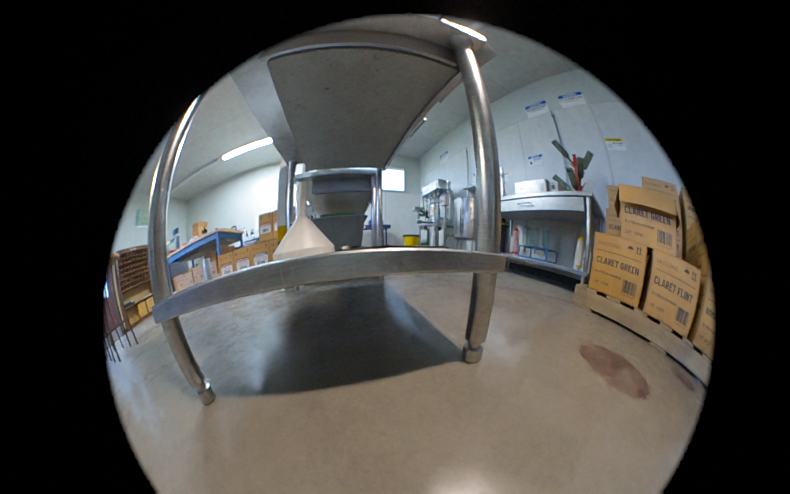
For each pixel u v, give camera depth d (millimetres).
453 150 2467
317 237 241
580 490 58
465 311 560
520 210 1217
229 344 326
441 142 2685
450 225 2892
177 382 133
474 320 275
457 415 204
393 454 155
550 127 676
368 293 765
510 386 244
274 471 104
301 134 295
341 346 361
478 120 133
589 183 714
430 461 146
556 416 169
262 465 104
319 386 246
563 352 313
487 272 230
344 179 907
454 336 405
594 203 593
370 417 202
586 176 701
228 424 131
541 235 1574
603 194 626
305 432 166
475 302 265
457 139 2220
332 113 237
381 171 779
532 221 1629
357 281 1041
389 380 271
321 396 228
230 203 2295
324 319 497
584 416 149
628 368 193
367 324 466
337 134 364
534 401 205
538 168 1203
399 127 372
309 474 116
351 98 188
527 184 1056
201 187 1303
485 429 178
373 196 991
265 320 488
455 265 205
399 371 292
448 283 975
